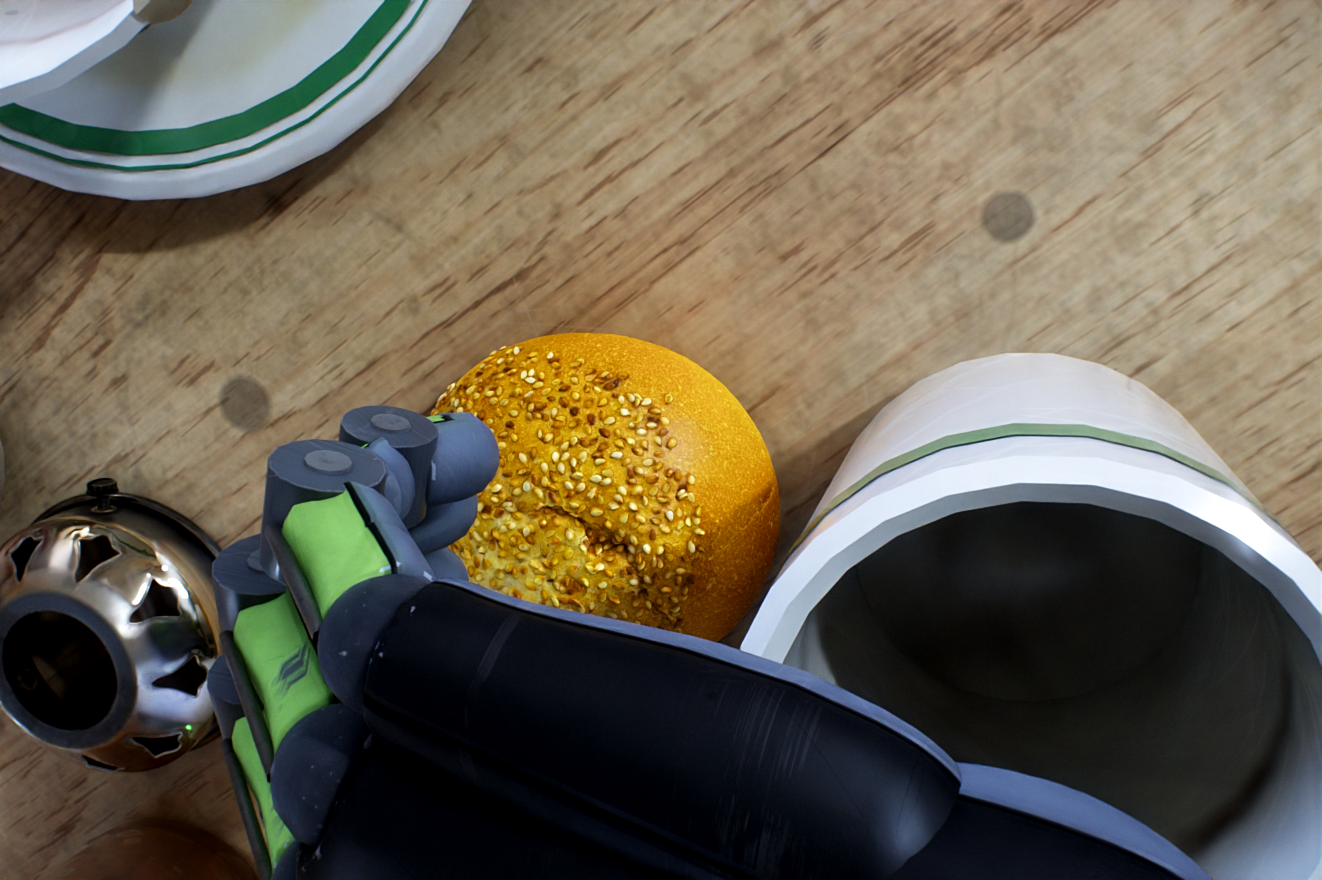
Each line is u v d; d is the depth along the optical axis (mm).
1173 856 125
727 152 260
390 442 183
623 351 256
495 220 275
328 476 169
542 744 134
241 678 176
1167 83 239
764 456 260
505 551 253
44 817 345
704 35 256
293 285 290
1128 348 252
